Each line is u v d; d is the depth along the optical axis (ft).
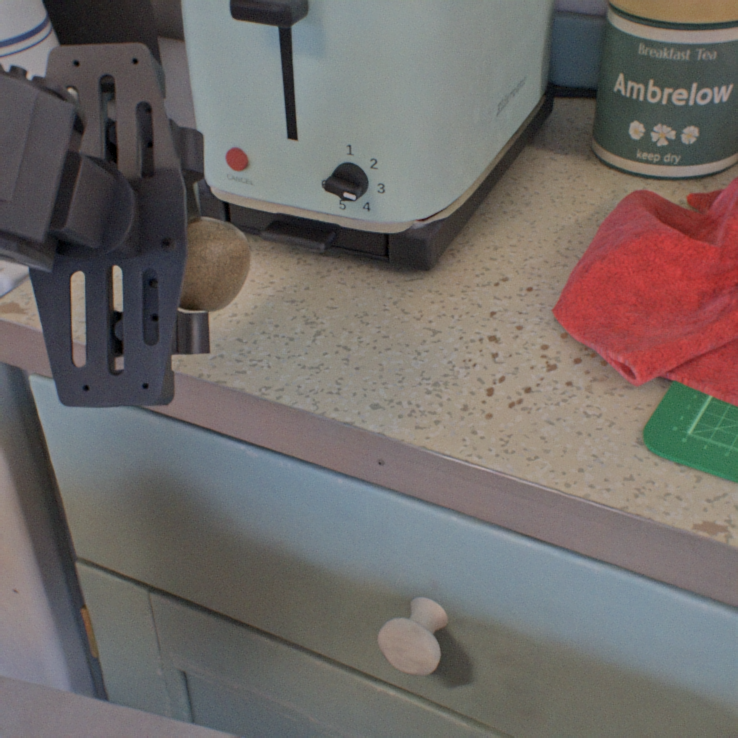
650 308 1.920
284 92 1.982
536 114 2.568
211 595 2.220
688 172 2.419
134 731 1.491
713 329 1.813
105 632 2.518
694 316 1.895
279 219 2.186
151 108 1.506
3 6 2.158
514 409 1.774
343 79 1.920
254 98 2.021
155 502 2.128
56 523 2.620
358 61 1.891
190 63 2.088
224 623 2.258
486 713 1.994
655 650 1.693
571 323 1.930
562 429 1.729
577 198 2.383
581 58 2.829
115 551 2.300
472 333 1.960
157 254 1.432
